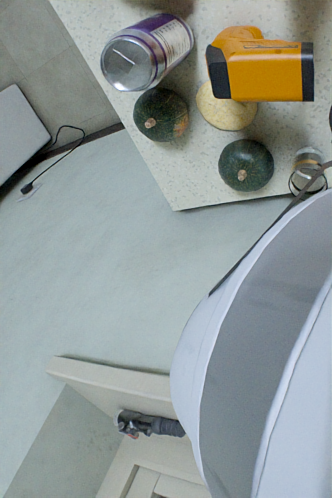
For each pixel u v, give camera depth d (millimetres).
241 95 250
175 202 568
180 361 88
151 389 343
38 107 1475
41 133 1508
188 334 91
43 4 1088
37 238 864
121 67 303
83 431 449
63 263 692
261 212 512
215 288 94
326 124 377
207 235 534
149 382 351
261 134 424
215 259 484
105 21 385
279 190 473
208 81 396
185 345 90
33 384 463
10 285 739
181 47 328
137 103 416
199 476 412
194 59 385
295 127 397
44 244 812
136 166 904
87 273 618
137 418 387
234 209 551
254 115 404
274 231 52
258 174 415
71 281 624
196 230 558
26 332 570
